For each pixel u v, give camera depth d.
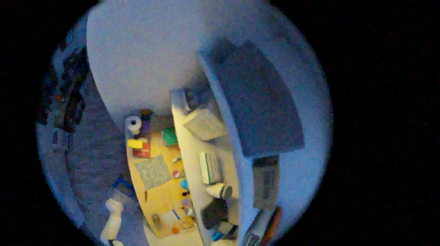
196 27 0.222
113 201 0.559
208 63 0.326
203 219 0.389
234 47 0.320
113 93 0.460
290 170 0.201
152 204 0.657
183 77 0.518
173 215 0.687
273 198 0.140
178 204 0.770
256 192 0.208
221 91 0.284
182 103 0.627
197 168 0.520
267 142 0.167
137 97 0.592
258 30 0.178
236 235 0.323
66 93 0.591
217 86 0.281
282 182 0.223
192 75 0.514
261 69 0.143
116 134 1.425
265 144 0.172
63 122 0.558
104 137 1.279
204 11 0.148
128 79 0.407
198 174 0.509
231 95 0.259
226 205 0.494
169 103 0.806
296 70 0.145
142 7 0.097
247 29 0.196
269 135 0.163
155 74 0.440
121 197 0.637
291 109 0.108
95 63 0.218
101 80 0.324
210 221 0.383
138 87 0.498
